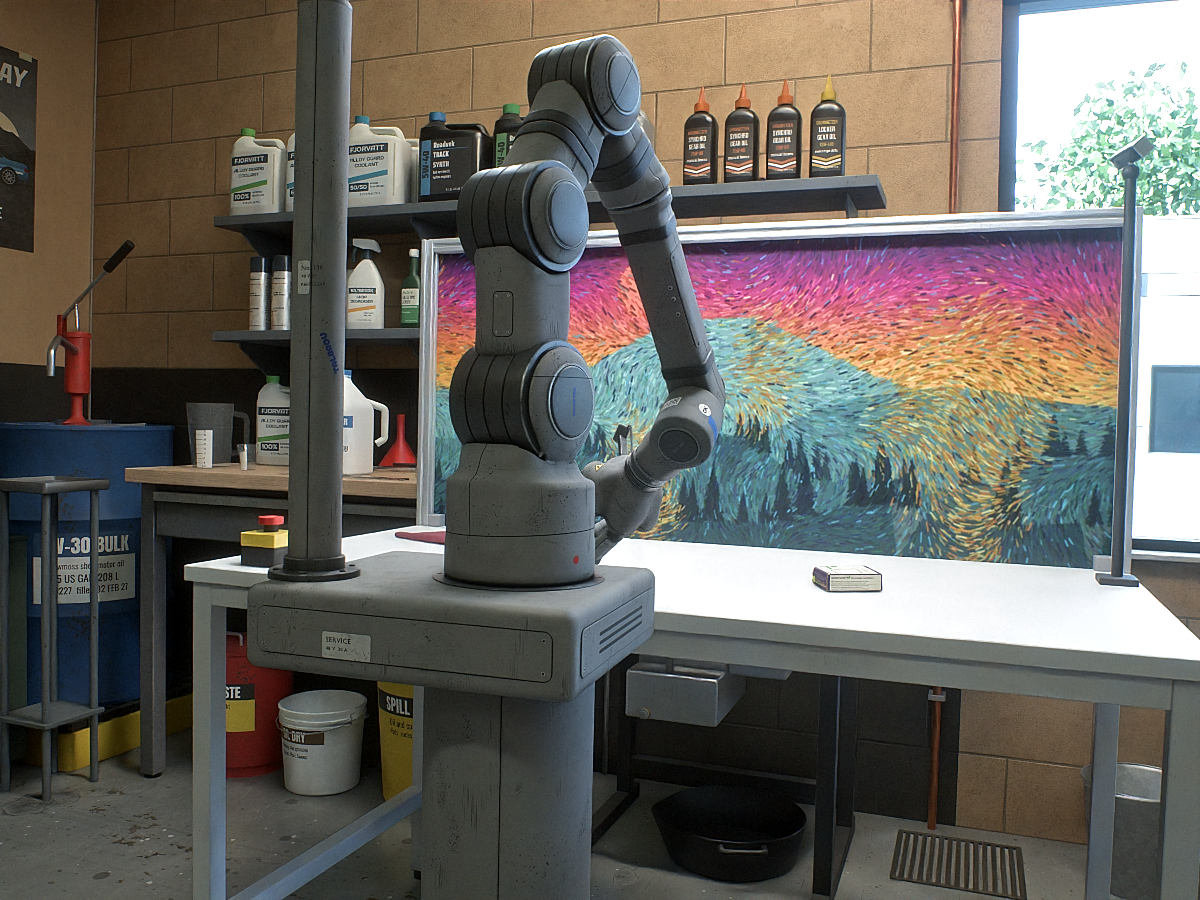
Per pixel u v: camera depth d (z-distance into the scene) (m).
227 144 3.456
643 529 1.337
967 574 1.706
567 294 0.995
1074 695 1.148
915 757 2.676
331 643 0.897
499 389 0.943
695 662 2.362
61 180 3.553
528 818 0.915
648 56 2.907
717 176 2.608
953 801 2.643
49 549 2.643
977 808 2.621
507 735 0.909
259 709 2.883
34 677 2.994
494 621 0.850
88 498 3.022
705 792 2.615
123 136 3.626
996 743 2.602
